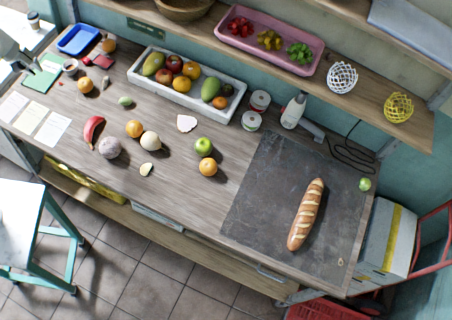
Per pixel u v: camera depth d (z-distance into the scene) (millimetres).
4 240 1170
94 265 1983
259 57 1166
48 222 2045
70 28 1662
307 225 1335
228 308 1993
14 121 1389
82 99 1485
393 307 2076
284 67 1151
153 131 1465
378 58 1182
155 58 1529
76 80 1524
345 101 1140
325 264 1322
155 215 1849
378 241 1587
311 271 1303
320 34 1216
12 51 960
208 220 1335
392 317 2023
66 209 2100
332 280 1298
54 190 2139
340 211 1431
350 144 1588
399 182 1690
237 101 1526
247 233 1334
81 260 1982
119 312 1889
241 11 1234
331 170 1510
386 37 850
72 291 1769
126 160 1391
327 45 1242
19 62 1002
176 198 1354
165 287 1995
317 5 869
